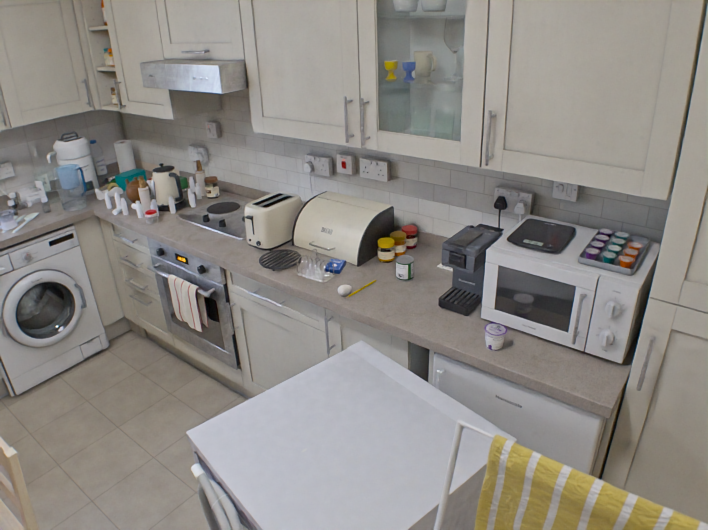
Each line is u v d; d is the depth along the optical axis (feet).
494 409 5.455
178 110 8.726
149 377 9.870
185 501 7.303
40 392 9.514
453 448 3.020
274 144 8.904
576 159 4.927
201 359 9.377
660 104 4.279
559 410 4.951
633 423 4.864
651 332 4.449
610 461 5.174
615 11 4.248
